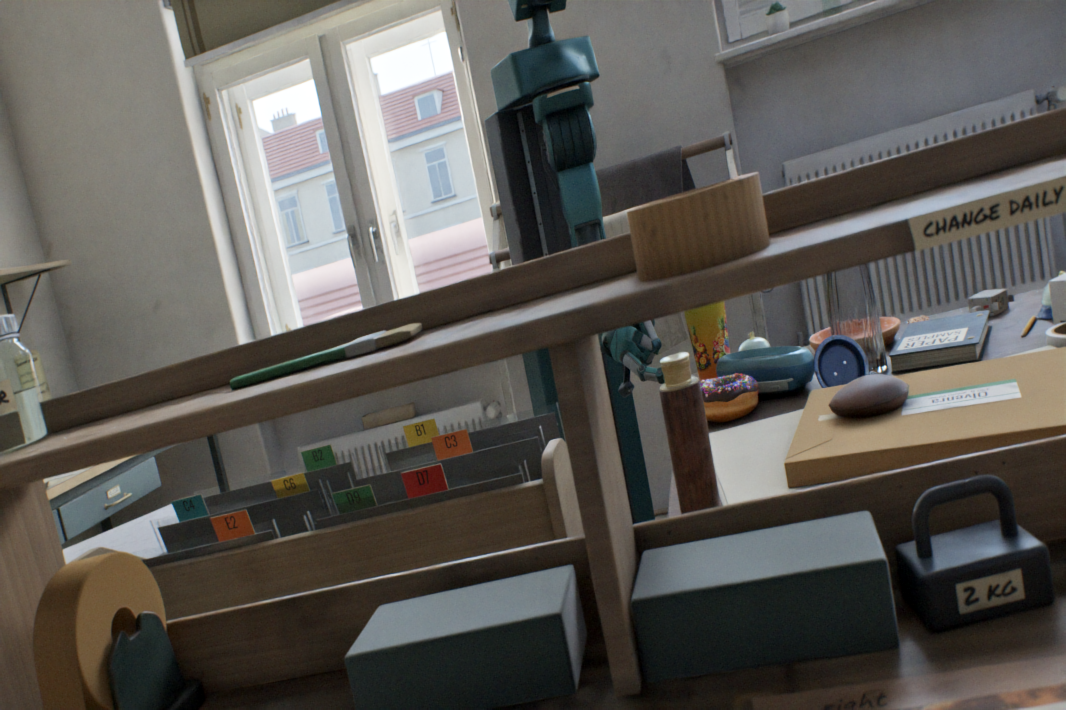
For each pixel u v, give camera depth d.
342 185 3.813
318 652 0.929
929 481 0.777
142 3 3.737
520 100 1.913
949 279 3.297
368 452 3.886
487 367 3.825
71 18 3.813
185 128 3.785
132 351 4.007
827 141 3.406
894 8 3.161
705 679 0.716
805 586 0.687
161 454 4.060
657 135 3.395
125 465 3.277
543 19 1.899
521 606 0.776
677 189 3.212
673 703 0.697
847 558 0.687
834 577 0.681
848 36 3.334
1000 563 0.673
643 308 0.656
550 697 0.756
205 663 0.960
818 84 3.381
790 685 0.675
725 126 3.340
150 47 3.760
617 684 0.725
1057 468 0.754
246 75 3.824
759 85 3.425
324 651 0.927
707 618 0.711
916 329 1.488
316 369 0.790
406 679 0.775
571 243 1.952
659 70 3.357
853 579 0.677
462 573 0.882
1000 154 0.727
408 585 0.896
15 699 0.883
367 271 3.854
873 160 3.286
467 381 3.853
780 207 0.769
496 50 3.469
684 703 0.692
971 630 0.675
